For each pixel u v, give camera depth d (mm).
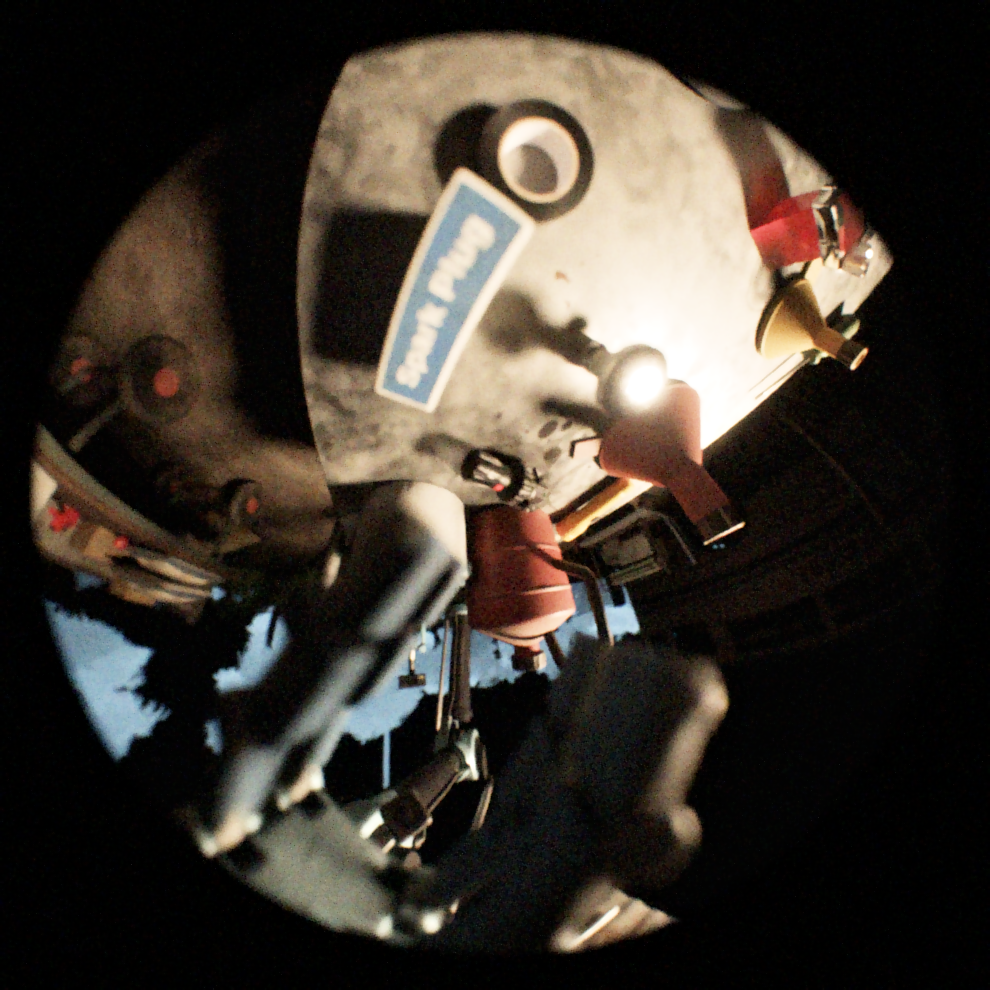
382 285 74
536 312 99
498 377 136
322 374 106
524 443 196
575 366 131
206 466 742
